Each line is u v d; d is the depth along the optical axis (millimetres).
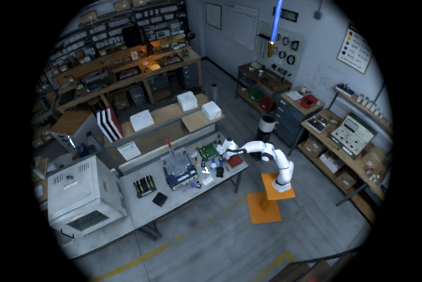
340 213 2407
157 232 2184
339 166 2587
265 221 2424
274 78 3312
